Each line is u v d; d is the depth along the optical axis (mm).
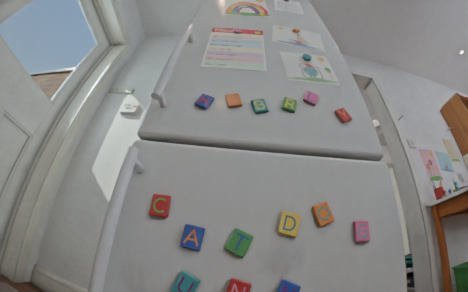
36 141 919
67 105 1141
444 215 779
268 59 557
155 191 336
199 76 505
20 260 600
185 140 405
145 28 1814
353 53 1805
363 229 292
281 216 313
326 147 395
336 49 625
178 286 246
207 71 517
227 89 479
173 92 471
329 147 395
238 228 306
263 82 498
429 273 709
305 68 541
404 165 1160
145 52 1730
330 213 311
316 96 466
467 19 1000
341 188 345
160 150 382
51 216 874
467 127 1110
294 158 379
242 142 399
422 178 1059
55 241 800
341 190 343
